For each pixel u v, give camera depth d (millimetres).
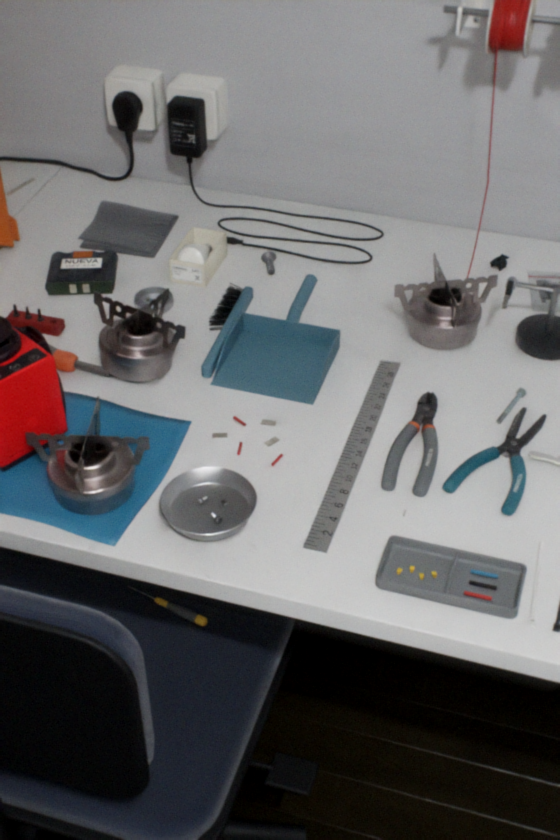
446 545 1085
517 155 1452
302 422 1224
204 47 1493
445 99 1435
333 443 1198
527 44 1257
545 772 1735
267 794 1708
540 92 1393
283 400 1253
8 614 926
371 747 1770
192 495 1127
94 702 958
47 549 1099
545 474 1160
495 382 1276
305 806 1693
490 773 1734
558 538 1091
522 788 1714
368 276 1443
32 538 1096
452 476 1140
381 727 1798
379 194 1548
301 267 1460
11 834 1156
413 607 1026
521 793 1708
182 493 1126
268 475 1161
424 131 1471
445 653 1014
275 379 1278
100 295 1274
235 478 1127
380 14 1393
